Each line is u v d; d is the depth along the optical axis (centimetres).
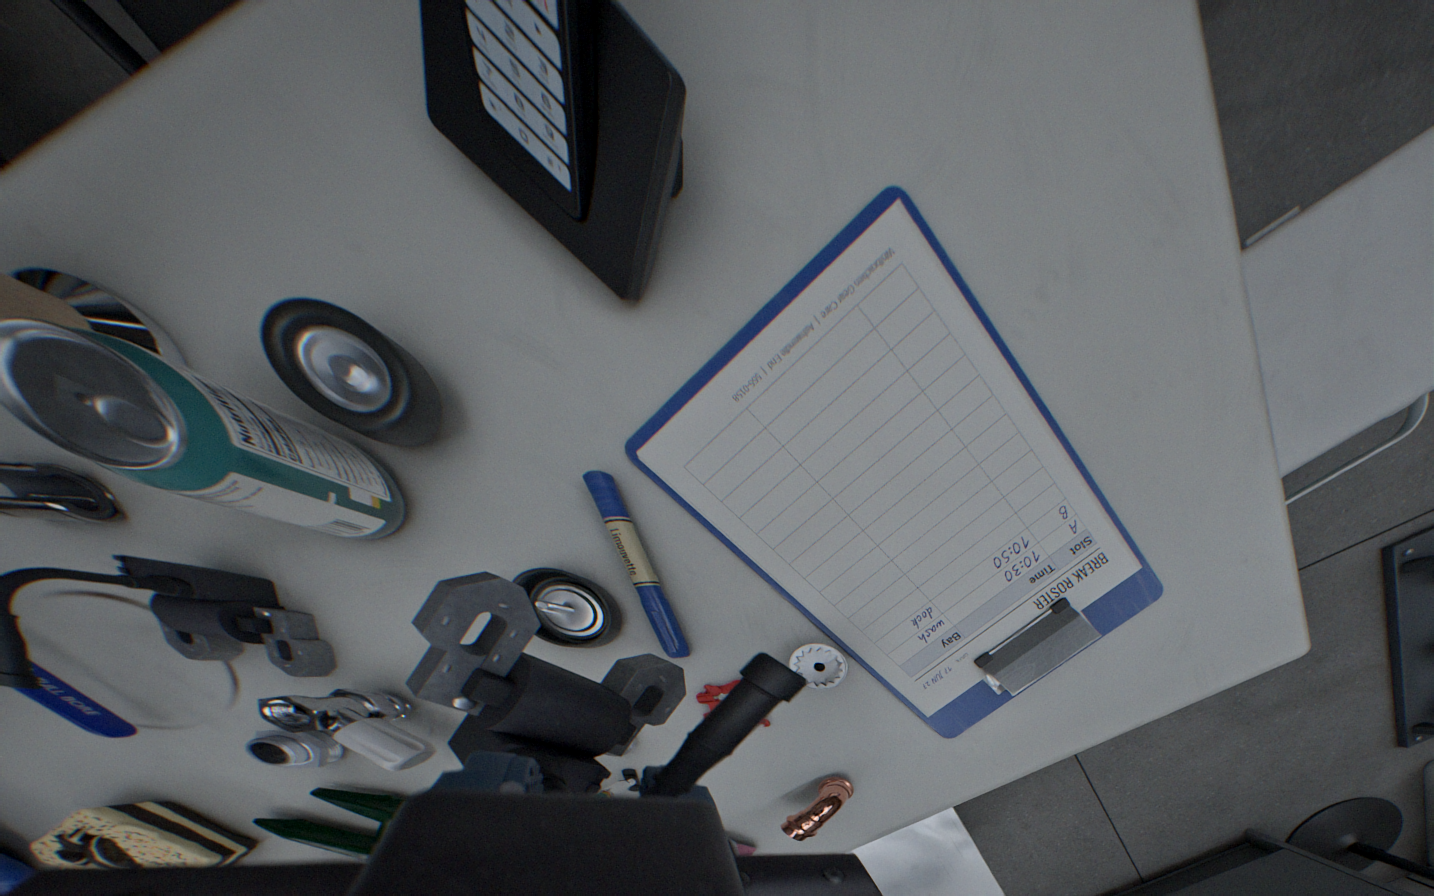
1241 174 74.5
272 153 22.5
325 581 30.9
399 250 24.4
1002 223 26.8
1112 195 26.8
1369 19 68.3
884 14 22.8
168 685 32.6
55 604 29.7
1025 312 28.8
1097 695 42.2
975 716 41.3
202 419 19.9
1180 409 32.3
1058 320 29.2
